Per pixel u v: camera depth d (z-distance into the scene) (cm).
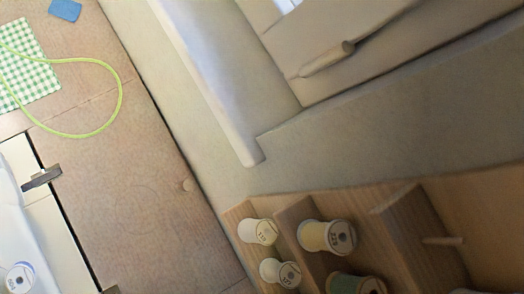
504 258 23.2
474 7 28.1
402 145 30.5
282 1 46.4
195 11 56.8
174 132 77.9
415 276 26.4
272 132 47.4
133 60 82.7
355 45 40.7
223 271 71.1
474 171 24.2
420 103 27.6
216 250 72.2
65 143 77.5
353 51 38.5
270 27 49.4
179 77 65.6
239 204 56.7
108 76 81.8
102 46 83.7
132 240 72.5
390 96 30.0
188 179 71.2
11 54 82.5
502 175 22.0
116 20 82.2
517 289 22.6
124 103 80.2
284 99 53.2
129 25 76.7
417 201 28.1
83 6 86.4
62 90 80.7
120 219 73.5
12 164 75.6
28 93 80.1
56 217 73.0
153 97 80.8
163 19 57.4
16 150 76.4
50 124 78.5
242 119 52.3
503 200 22.4
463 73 23.7
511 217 22.1
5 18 85.0
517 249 22.1
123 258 71.5
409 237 27.3
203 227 73.4
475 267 25.8
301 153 43.6
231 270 71.2
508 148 22.3
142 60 78.0
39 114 79.1
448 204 26.7
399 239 27.3
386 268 35.3
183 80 64.7
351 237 36.4
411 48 34.7
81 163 76.4
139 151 77.4
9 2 86.2
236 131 51.8
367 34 36.5
